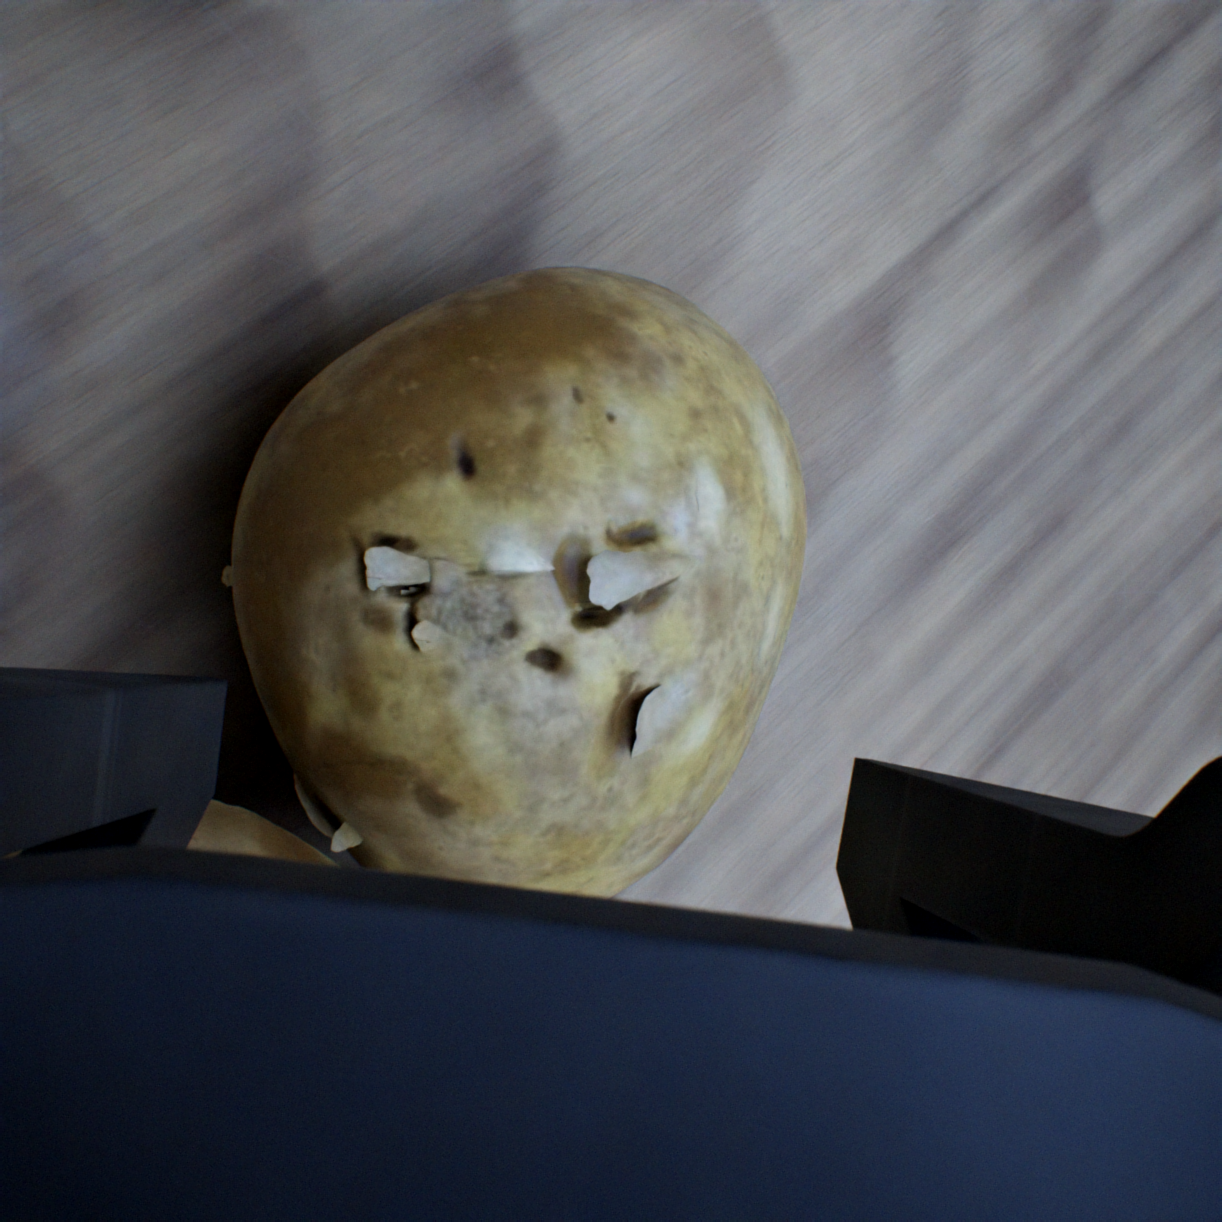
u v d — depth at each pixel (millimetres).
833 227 322
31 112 239
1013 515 356
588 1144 55
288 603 228
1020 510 357
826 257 322
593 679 225
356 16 265
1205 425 388
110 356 248
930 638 345
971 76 339
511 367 228
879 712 339
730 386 241
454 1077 55
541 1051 55
